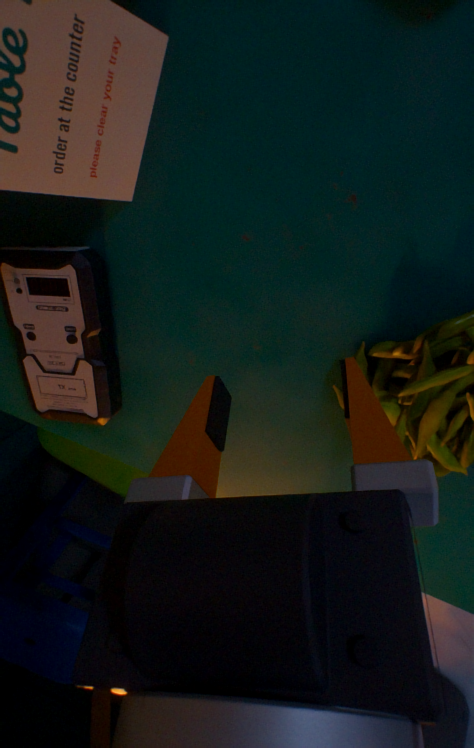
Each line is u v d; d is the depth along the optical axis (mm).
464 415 286
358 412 159
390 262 283
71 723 1873
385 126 252
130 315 342
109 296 338
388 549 107
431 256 276
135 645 97
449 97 240
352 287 295
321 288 300
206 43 254
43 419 409
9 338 378
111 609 117
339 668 94
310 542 96
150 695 99
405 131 251
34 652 1131
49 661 1131
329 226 282
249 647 90
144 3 252
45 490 1518
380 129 253
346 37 238
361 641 94
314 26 240
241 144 273
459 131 245
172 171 289
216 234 300
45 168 236
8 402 410
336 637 98
